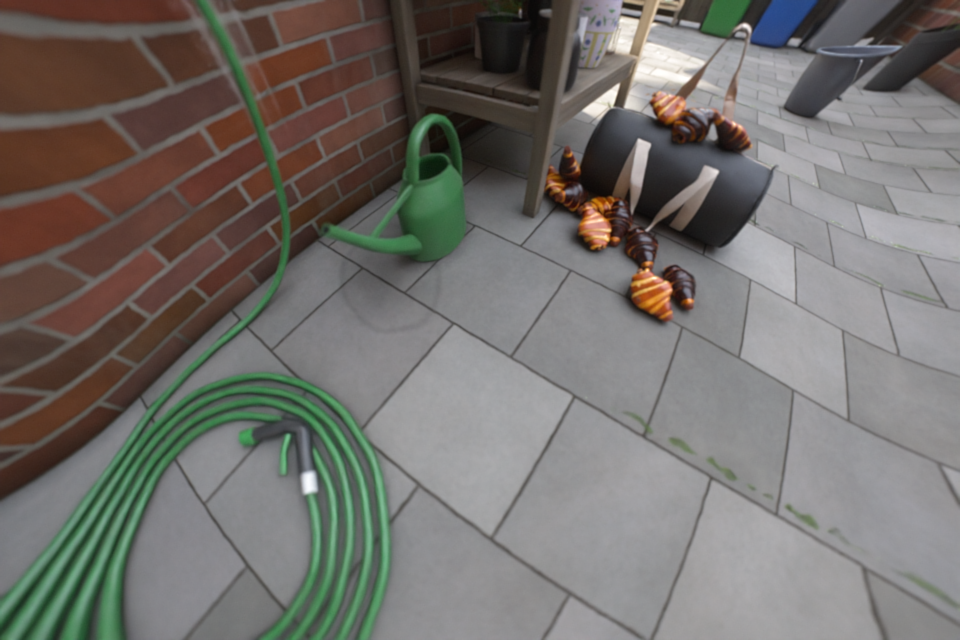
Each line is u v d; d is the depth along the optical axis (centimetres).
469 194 88.3
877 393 52.8
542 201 86.4
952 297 67.7
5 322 34.3
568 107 63.8
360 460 49.1
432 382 56.8
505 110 63.2
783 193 95.0
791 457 46.9
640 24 79.7
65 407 42.9
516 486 47.0
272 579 38.6
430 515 44.7
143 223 42.1
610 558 40.8
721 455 48.2
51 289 35.8
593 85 67.3
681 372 57.2
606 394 55.1
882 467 45.0
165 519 41.8
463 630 36.1
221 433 50.7
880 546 38.9
